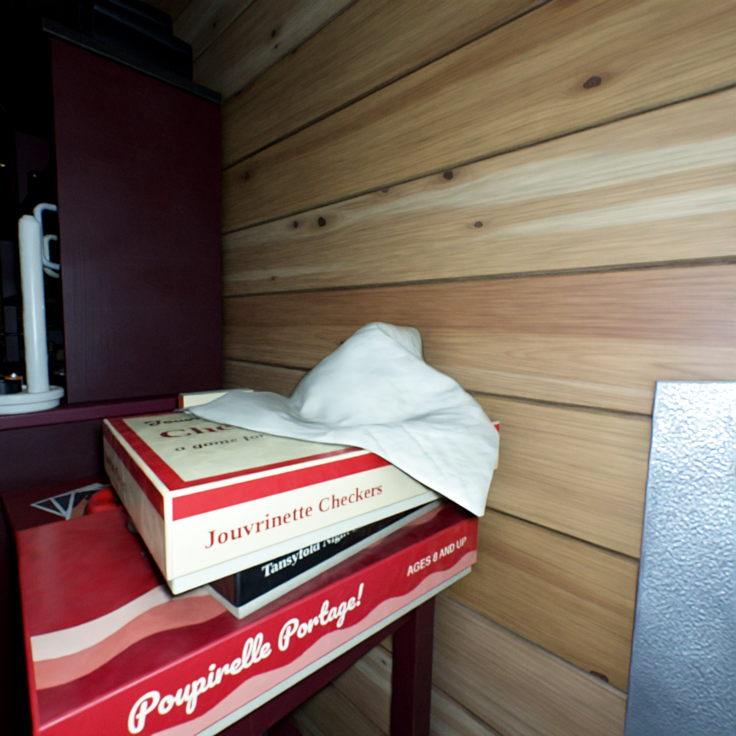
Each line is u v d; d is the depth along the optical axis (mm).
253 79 816
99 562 363
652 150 371
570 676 447
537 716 475
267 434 376
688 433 331
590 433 420
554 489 448
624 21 382
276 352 807
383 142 591
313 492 304
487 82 477
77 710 225
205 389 930
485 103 480
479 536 514
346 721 716
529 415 463
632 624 402
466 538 462
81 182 737
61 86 706
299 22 704
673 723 348
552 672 460
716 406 318
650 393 382
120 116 771
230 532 266
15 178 1068
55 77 699
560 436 441
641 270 382
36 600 312
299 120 719
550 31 427
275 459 306
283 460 304
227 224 915
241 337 897
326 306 695
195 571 254
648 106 373
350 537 373
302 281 737
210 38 923
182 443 341
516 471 477
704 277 351
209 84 936
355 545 385
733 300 339
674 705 347
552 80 428
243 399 452
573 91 414
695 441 328
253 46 805
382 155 593
